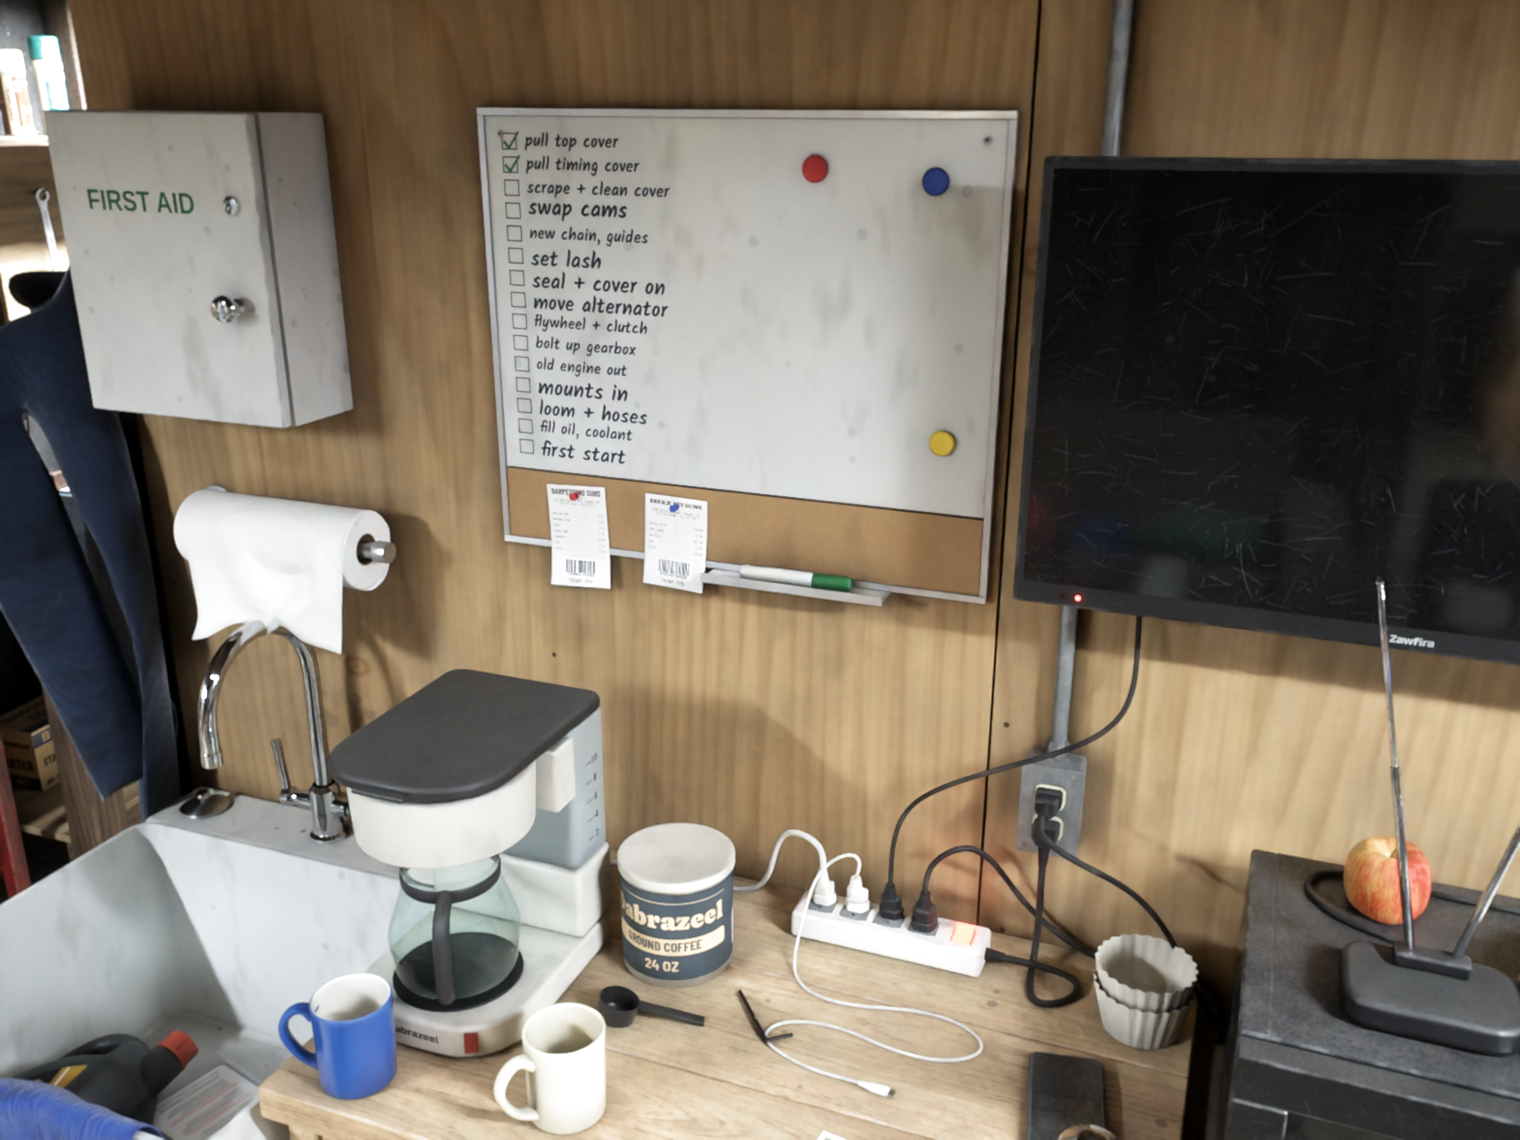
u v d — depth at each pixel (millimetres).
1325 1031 1115
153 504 1890
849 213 1391
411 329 1644
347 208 1623
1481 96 1170
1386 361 1151
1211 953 1513
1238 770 1435
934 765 1567
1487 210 1090
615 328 1530
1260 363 1187
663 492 1573
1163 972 1457
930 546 1472
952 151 1334
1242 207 1154
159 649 1899
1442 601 1195
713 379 1506
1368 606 1219
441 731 1384
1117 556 1288
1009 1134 1289
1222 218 1162
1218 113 1247
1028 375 1386
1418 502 1176
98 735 1941
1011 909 1589
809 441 1487
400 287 1631
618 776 1741
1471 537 1170
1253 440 1210
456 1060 1384
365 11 1533
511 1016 1387
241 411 1613
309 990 1889
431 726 1395
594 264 1515
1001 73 1305
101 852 1857
